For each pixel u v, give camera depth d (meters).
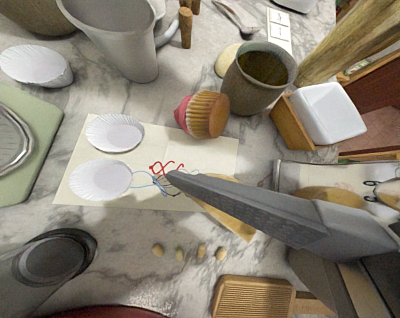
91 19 0.095
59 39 0.125
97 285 0.102
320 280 0.099
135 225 0.114
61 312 0.096
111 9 0.097
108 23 0.103
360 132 0.121
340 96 0.128
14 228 0.098
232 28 0.172
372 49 0.119
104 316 0.092
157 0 0.137
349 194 0.073
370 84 0.893
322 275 0.100
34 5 0.098
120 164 0.114
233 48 0.146
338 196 0.078
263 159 0.151
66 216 0.105
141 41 0.092
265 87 0.097
